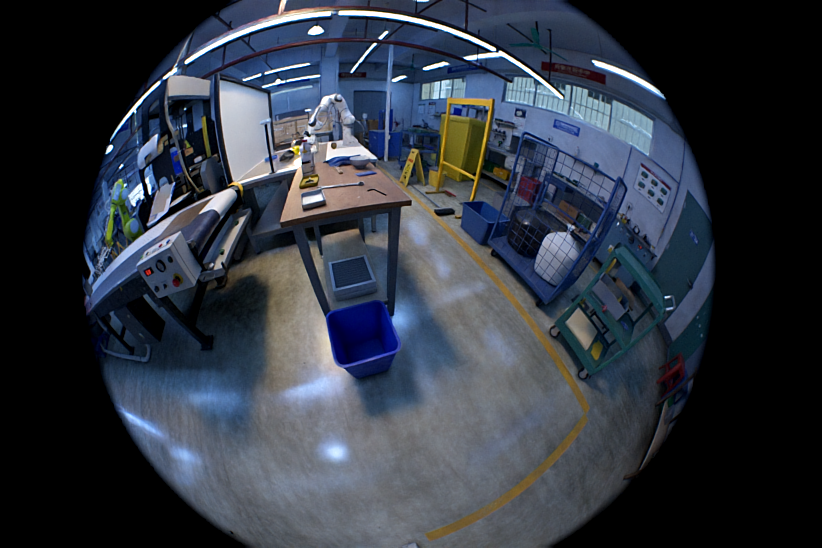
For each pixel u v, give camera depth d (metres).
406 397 0.880
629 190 1.287
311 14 0.429
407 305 1.324
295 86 4.332
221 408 0.614
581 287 1.525
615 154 1.290
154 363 0.535
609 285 0.818
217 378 0.743
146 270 0.298
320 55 2.773
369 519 0.343
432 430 0.747
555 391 0.821
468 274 1.578
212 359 0.821
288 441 0.615
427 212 2.338
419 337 1.151
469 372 0.984
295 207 0.631
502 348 1.091
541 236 1.357
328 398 0.838
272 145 2.113
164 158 0.522
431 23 0.769
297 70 3.848
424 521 0.338
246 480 0.334
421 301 1.355
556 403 0.759
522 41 1.314
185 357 0.740
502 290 1.461
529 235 1.383
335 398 0.843
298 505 0.330
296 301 1.277
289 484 0.422
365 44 2.830
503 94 2.856
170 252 0.356
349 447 0.657
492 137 3.768
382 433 0.730
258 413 0.682
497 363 1.017
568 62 0.969
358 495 0.456
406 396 0.884
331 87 3.694
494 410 0.804
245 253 1.627
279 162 1.529
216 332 0.974
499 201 1.903
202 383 0.671
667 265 0.774
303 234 0.652
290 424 0.689
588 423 0.567
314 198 0.680
